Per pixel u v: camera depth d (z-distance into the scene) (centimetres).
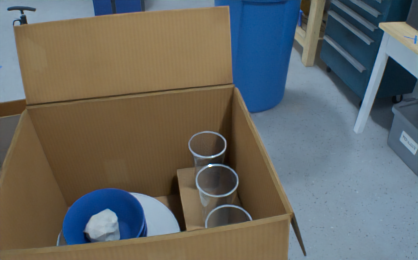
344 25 224.2
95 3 327.7
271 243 43.3
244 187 67.2
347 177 183.6
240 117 64.5
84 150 70.0
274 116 227.8
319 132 214.7
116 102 64.4
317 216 163.1
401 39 158.2
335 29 241.7
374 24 198.5
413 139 180.2
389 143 202.6
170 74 64.4
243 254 43.0
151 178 78.9
